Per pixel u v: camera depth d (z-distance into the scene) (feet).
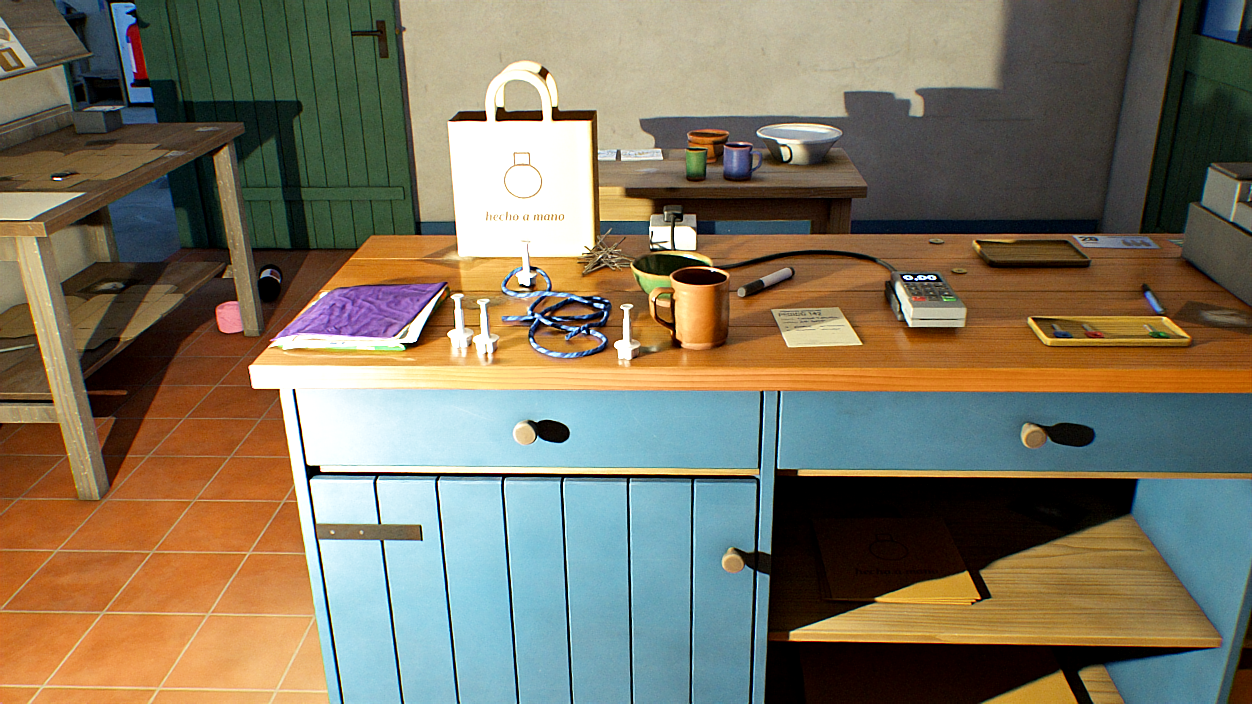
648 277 5.200
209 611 7.996
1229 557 5.248
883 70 15.466
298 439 5.019
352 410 4.945
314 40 15.200
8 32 10.770
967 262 5.923
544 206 6.022
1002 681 6.563
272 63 15.356
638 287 5.623
